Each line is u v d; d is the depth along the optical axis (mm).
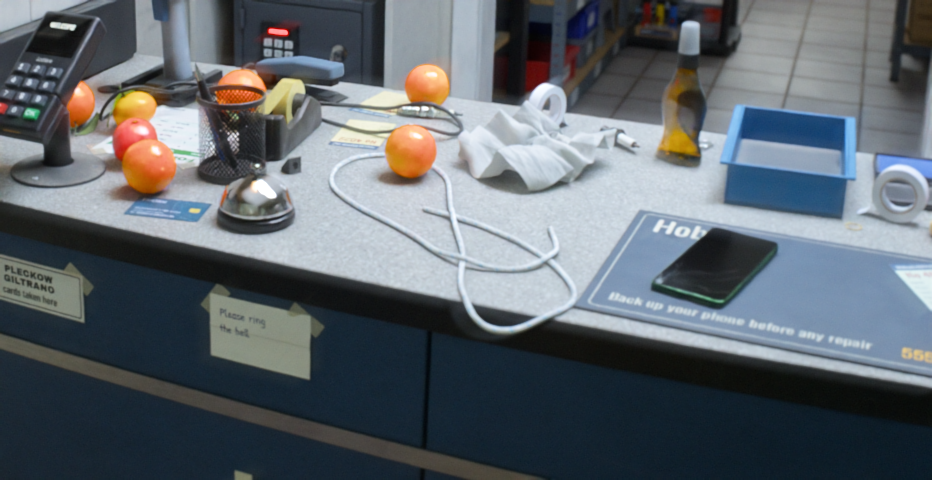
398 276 1190
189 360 1355
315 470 1310
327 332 1261
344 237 1281
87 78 1845
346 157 1513
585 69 4824
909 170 1263
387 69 2947
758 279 1153
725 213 1322
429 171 1464
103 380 1423
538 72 4502
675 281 1138
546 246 1251
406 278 1185
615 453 1140
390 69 2944
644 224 1291
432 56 3204
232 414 1339
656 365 1059
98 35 1445
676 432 1106
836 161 1452
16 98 1392
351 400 1267
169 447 1400
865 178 1410
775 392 1013
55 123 1386
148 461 1421
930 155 2698
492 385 1186
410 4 3012
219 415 1354
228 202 1301
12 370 1491
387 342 1230
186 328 1346
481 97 3243
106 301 1391
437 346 1205
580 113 4577
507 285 1166
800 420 1047
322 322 1261
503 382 1179
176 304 1344
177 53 1748
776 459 1066
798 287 1132
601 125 1619
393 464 1261
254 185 1301
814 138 1500
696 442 1099
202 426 1369
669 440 1111
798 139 1510
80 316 1411
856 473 1032
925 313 1066
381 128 1616
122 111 1583
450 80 3246
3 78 1658
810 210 1308
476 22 3159
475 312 1131
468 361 1192
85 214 1342
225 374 1336
